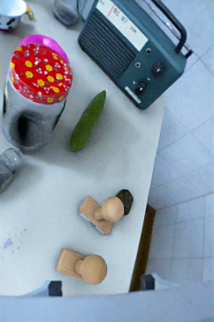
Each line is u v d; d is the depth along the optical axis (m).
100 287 0.256
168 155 0.859
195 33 0.475
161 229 1.134
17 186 0.247
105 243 0.287
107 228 0.280
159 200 1.176
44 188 0.267
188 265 0.830
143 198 0.368
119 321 0.078
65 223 0.265
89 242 0.274
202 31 0.465
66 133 0.324
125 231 0.316
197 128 0.699
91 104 0.346
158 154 0.878
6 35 0.330
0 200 0.228
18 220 0.232
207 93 0.587
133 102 0.476
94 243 0.277
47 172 0.279
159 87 0.406
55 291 0.130
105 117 0.396
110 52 0.403
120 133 0.403
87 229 0.280
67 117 0.339
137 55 0.382
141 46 0.366
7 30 0.331
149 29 0.348
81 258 0.242
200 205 0.968
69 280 0.237
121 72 0.423
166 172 0.953
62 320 0.079
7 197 0.234
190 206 1.028
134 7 0.354
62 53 0.343
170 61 0.361
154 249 1.090
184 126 0.715
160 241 1.084
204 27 0.456
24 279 0.209
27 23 0.374
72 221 0.272
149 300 0.094
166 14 0.339
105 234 0.281
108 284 0.264
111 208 0.233
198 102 0.622
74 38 0.443
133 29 0.351
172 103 0.662
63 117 0.334
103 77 0.446
